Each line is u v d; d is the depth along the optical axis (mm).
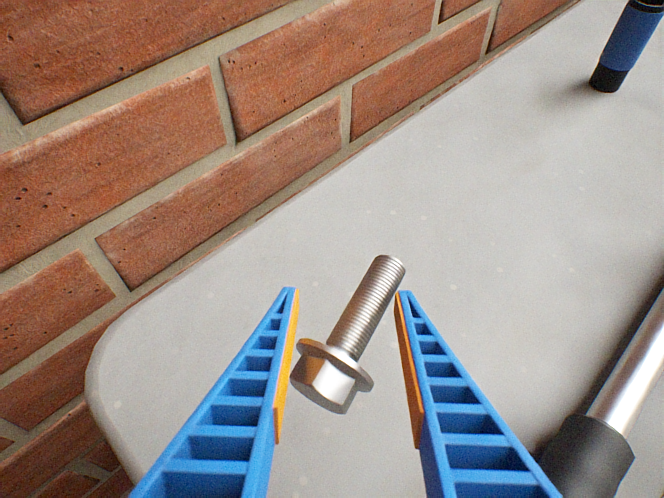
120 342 237
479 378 225
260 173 350
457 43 456
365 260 269
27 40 189
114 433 209
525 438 208
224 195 335
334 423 212
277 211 294
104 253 288
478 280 261
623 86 381
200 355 232
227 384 106
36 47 193
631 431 210
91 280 292
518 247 276
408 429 210
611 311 249
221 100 284
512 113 358
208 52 257
